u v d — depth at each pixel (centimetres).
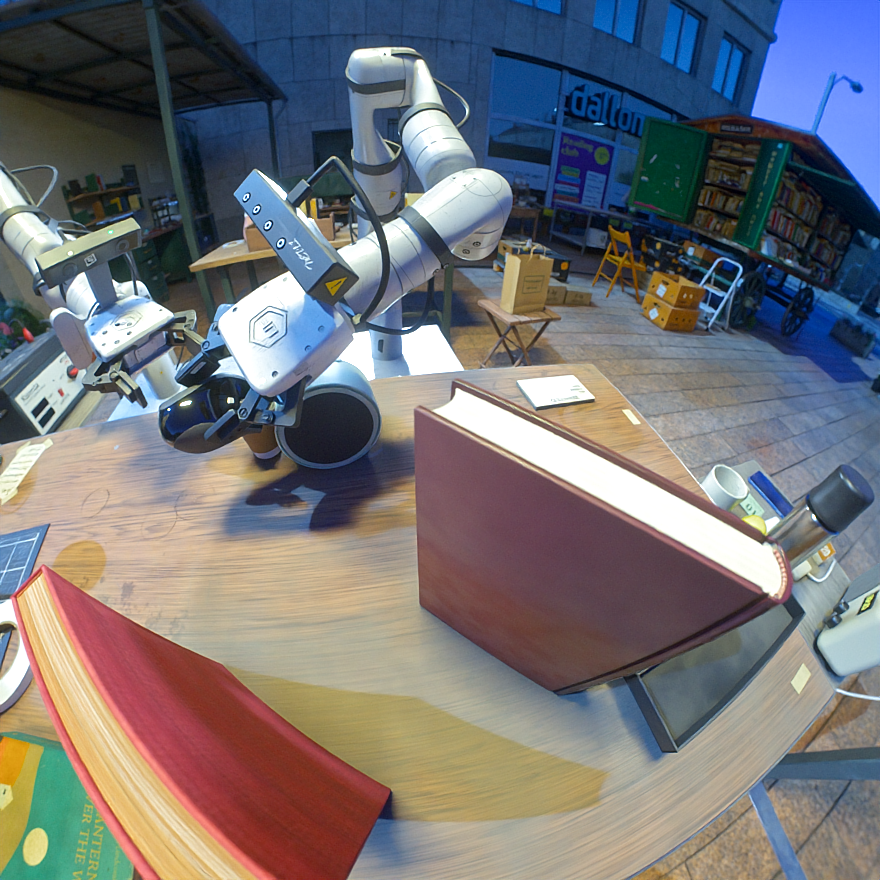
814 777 31.7
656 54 398.5
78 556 27.7
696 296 282.1
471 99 474.9
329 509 37.6
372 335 84.9
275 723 18.2
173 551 31.1
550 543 12.8
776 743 16.4
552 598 15.1
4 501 30.2
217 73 196.1
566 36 382.2
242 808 6.3
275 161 399.8
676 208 327.7
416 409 13.4
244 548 32.8
